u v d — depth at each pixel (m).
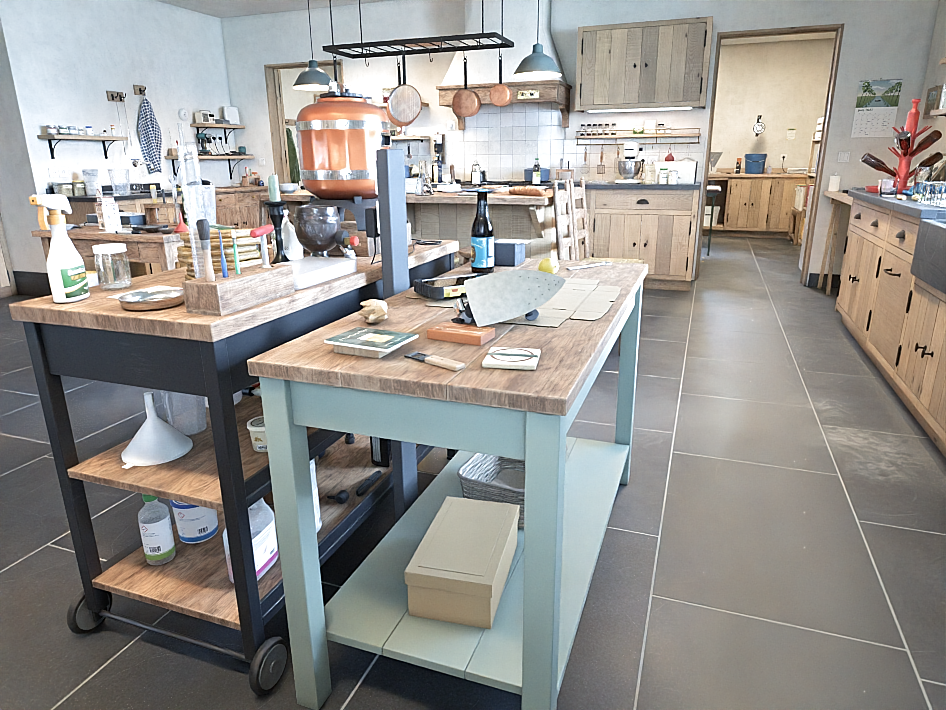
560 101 5.566
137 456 1.457
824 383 3.259
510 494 1.696
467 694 1.395
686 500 2.169
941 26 4.678
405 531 1.723
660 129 5.631
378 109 1.917
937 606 1.651
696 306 4.943
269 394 1.154
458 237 4.175
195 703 1.379
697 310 4.815
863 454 2.487
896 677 1.429
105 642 1.557
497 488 1.702
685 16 5.402
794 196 8.652
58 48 5.283
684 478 2.317
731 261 7.003
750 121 9.107
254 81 7.011
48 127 5.154
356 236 1.900
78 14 5.419
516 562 1.588
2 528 2.046
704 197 5.743
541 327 1.330
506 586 1.499
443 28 6.135
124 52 5.868
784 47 8.717
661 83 5.312
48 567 1.847
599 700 1.376
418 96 3.968
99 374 1.323
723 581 1.756
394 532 1.719
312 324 1.480
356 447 2.209
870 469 2.369
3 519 2.097
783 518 2.056
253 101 7.086
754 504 2.140
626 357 2.141
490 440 1.038
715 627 1.585
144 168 6.191
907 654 1.494
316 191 1.935
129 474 1.411
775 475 2.332
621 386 2.176
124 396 3.180
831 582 1.747
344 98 1.884
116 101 5.773
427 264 2.066
